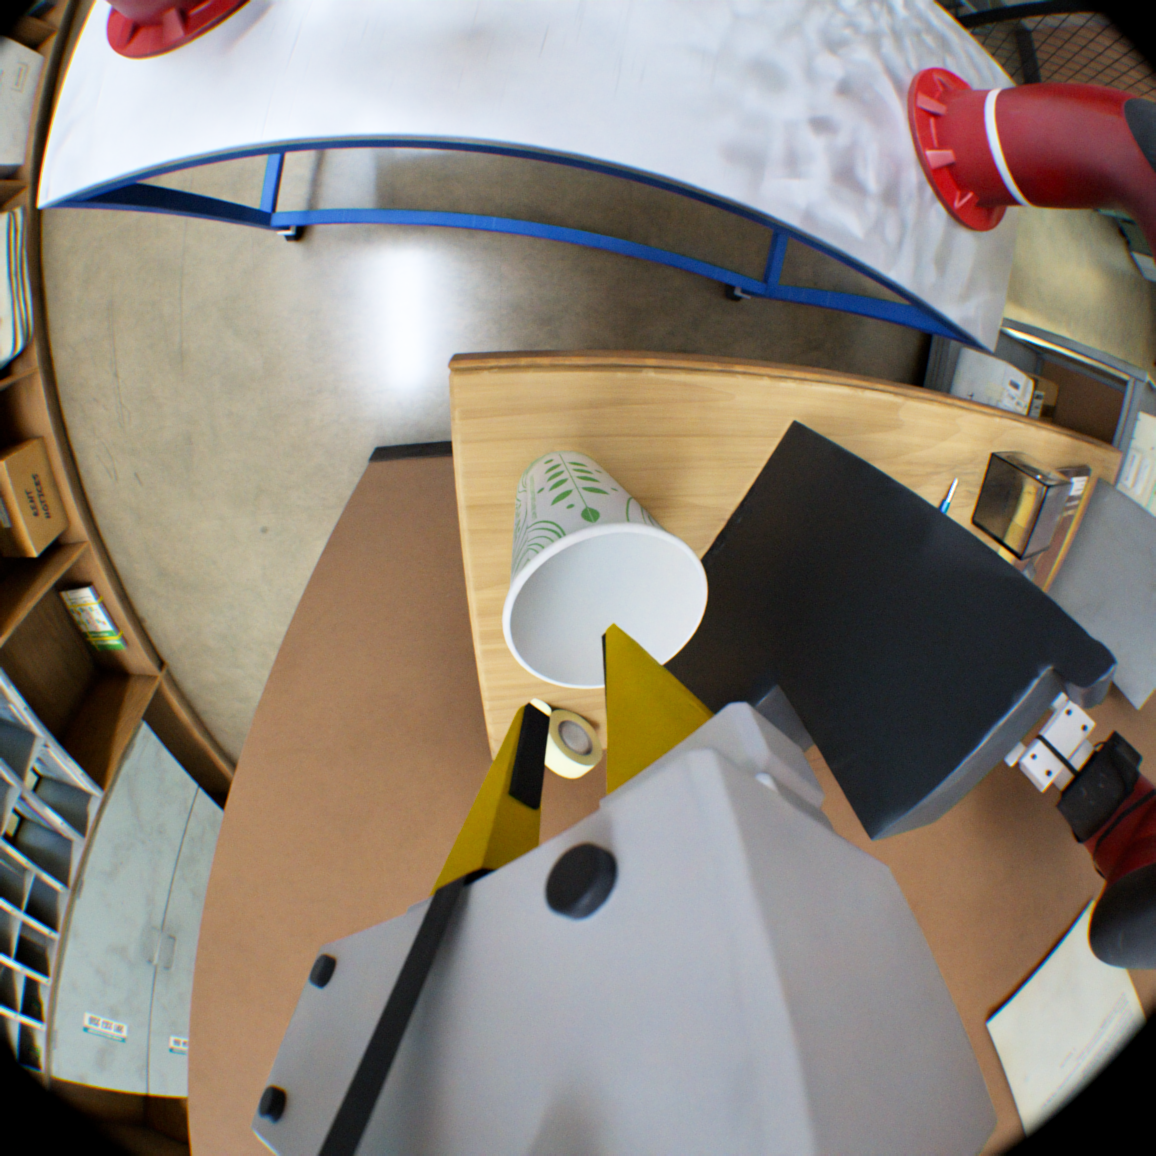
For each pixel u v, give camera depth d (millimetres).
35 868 385
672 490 277
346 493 1159
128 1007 386
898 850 280
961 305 353
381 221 681
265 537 1174
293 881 264
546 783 379
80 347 735
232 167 652
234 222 525
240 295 834
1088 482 388
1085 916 121
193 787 1285
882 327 1136
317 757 378
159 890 845
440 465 1010
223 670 1395
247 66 158
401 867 295
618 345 1084
